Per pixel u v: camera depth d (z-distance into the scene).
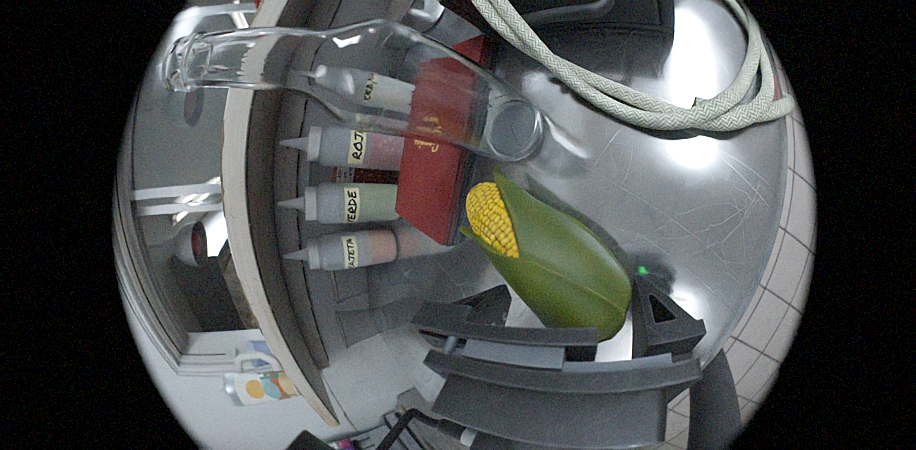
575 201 0.136
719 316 0.051
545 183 0.153
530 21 0.091
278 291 0.241
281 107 0.237
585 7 0.062
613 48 0.094
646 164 0.096
